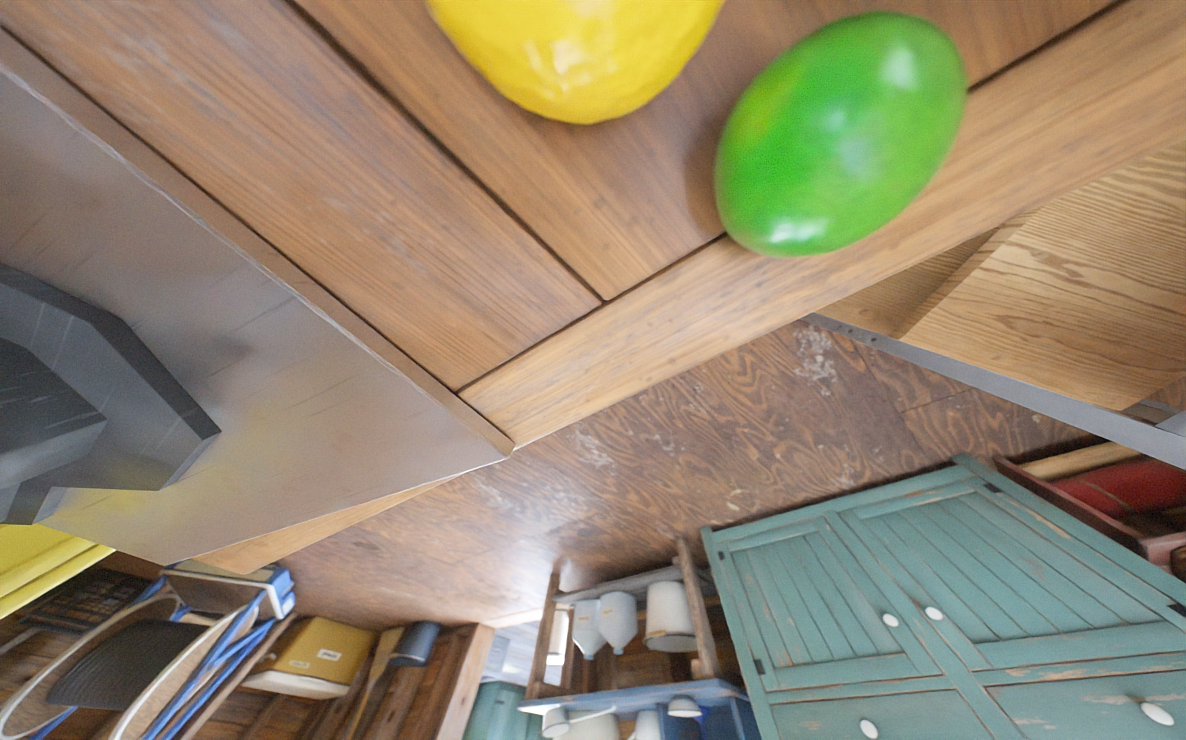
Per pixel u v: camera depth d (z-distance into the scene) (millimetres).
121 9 92
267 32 94
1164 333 413
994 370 452
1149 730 613
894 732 763
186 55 97
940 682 788
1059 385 463
